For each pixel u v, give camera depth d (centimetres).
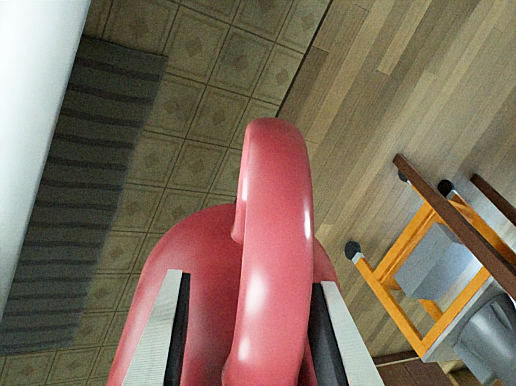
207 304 12.8
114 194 135.6
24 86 25.9
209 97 134.3
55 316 151.0
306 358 11.7
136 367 8.4
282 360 9.5
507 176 250.3
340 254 213.7
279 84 143.7
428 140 197.3
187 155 141.9
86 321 160.2
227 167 152.2
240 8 123.7
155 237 154.0
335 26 141.7
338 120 164.7
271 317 9.2
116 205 138.0
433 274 190.4
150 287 15.2
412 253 193.6
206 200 155.7
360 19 144.8
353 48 149.8
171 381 8.3
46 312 148.6
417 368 303.4
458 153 214.2
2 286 32.5
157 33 116.8
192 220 17.3
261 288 9.2
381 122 176.4
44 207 127.8
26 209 30.1
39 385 166.6
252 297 9.3
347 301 241.7
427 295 199.3
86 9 25.4
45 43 25.2
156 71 121.0
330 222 196.2
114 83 117.6
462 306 170.4
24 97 26.3
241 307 9.4
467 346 179.0
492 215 268.1
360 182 190.8
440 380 306.0
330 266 17.6
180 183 146.5
